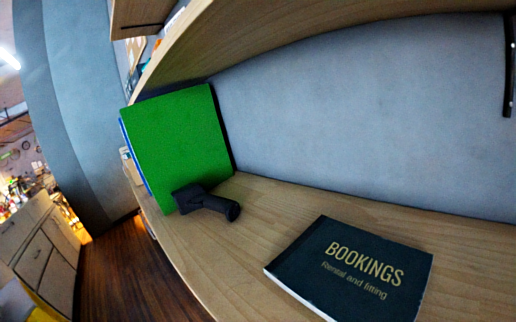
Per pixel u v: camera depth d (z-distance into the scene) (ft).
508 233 0.351
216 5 0.379
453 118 0.553
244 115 1.637
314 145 1.263
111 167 6.453
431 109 0.627
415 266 0.507
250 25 0.598
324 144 1.201
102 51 5.237
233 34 0.663
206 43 0.687
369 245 0.711
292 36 0.861
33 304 0.588
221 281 0.791
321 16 0.580
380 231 0.819
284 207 1.279
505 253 0.300
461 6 0.274
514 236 0.315
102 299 3.008
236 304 0.655
